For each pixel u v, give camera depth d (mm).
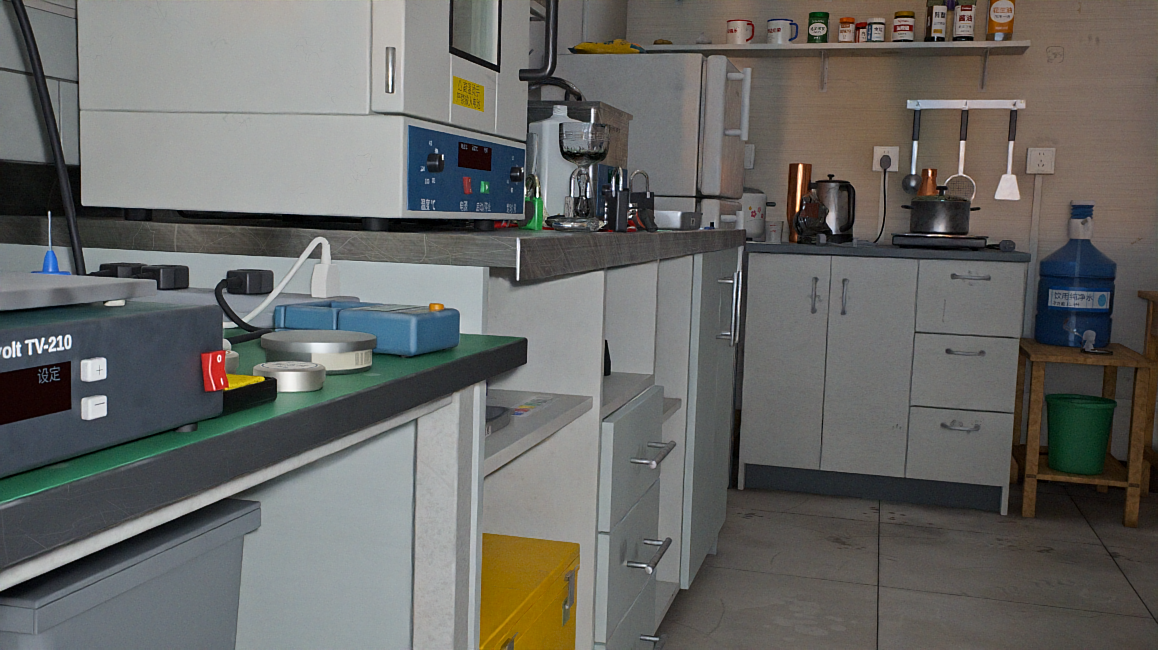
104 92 1193
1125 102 3748
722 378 2716
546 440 1617
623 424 1663
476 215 1326
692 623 2439
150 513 579
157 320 515
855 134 3974
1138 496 3355
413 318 852
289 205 1150
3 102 1258
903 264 3445
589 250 1339
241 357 835
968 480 3454
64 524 453
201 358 549
